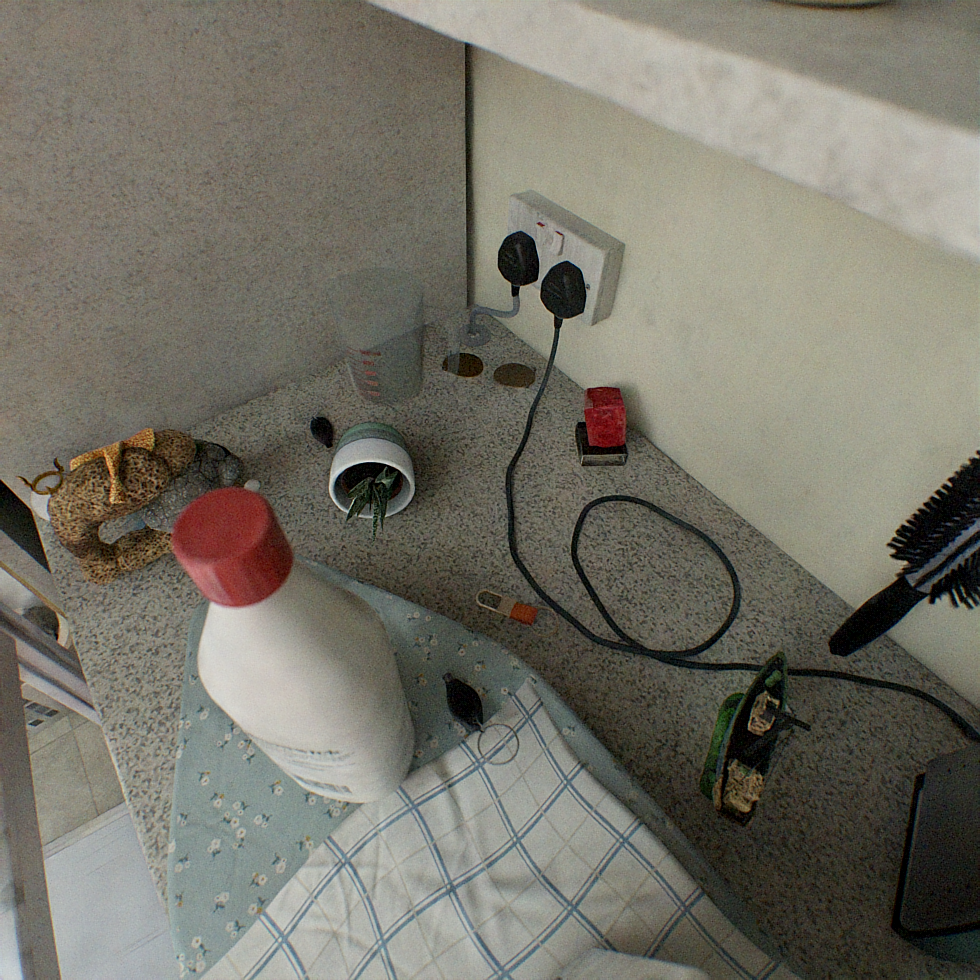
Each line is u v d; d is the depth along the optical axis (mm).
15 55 386
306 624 230
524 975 324
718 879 357
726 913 345
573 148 549
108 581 529
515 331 780
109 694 470
